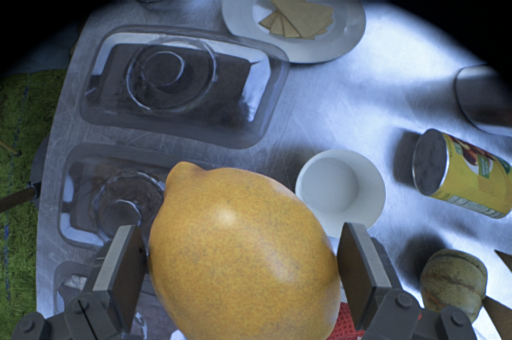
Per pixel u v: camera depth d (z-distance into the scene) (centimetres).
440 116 25.1
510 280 35.6
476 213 31.1
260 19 20.3
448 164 22.2
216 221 10.4
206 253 10.6
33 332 8.1
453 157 21.9
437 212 31.8
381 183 26.1
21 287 130.1
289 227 11.0
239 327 11.5
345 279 12.1
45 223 33.5
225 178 11.1
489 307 30.7
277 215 10.8
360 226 11.2
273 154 29.8
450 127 25.6
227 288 10.9
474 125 24.7
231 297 11.0
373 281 9.5
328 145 28.9
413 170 29.1
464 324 8.5
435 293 30.7
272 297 11.1
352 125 27.3
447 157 21.9
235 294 11.0
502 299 37.5
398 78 23.3
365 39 21.0
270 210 10.7
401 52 21.2
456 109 24.1
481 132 25.0
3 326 142.2
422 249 34.7
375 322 8.4
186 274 11.0
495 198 23.4
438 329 8.8
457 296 28.6
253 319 11.4
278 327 11.7
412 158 28.6
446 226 32.7
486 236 32.6
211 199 10.6
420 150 26.7
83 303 8.6
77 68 22.6
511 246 32.8
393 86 24.0
